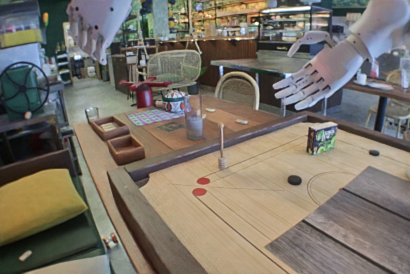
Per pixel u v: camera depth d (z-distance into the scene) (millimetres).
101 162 724
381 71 6201
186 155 608
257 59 2649
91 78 8764
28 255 688
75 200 872
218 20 8048
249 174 546
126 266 1196
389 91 1649
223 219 411
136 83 1790
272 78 3524
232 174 548
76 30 308
